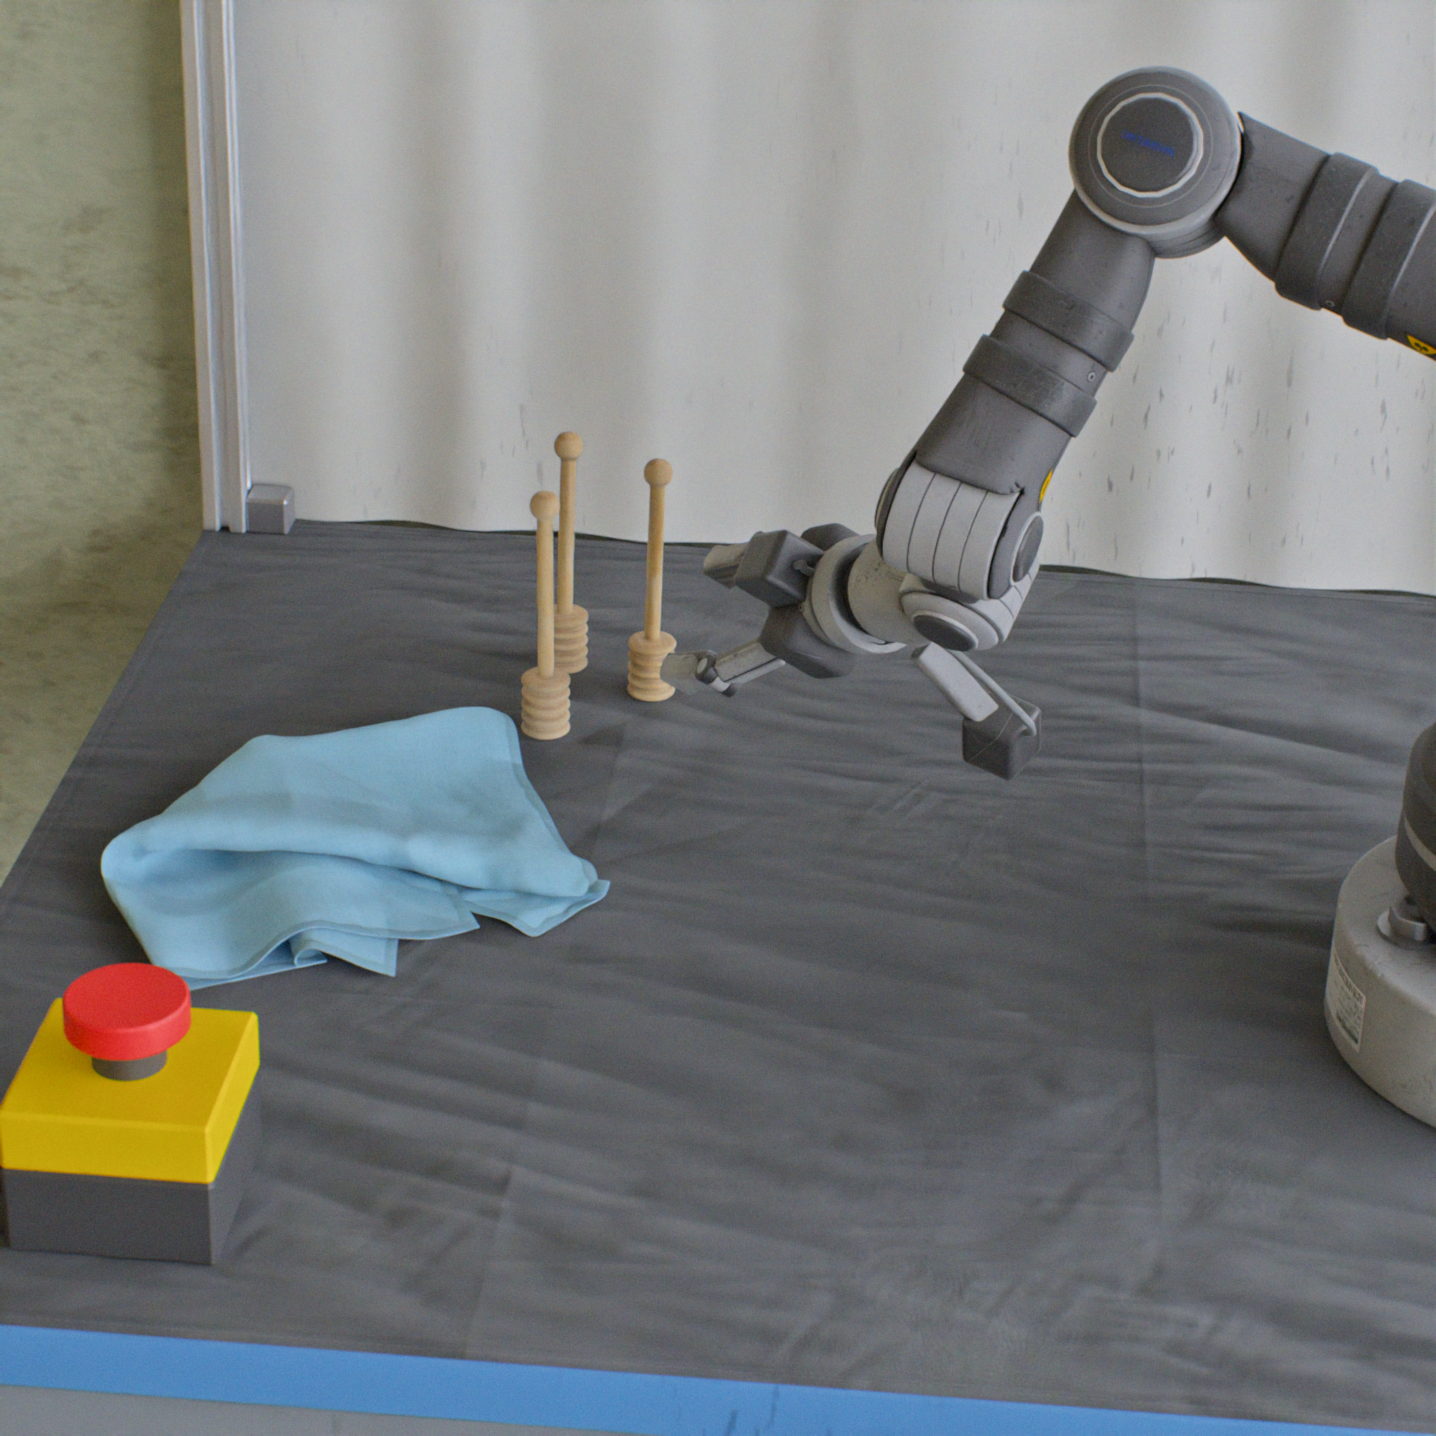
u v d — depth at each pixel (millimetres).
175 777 1322
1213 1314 1046
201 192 1456
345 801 1274
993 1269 1061
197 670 1406
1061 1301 1048
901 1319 1035
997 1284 1054
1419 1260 1076
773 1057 1164
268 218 1484
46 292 1545
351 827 1243
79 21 1485
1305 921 1265
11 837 1682
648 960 1217
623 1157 1106
